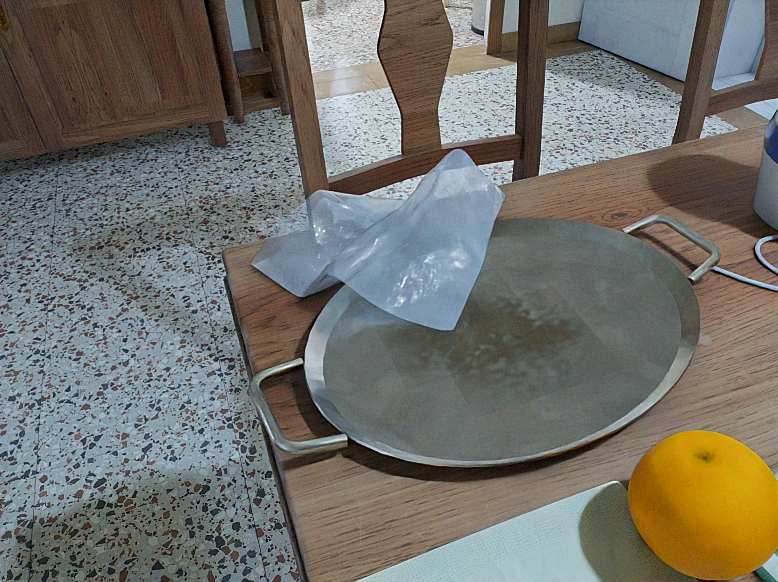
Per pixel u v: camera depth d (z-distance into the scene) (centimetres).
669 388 38.2
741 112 231.9
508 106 240.4
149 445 127.8
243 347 47.6
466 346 42.7
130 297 162.6
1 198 201.0
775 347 42.4
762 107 234.6
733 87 112.3
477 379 40.6
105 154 220.9
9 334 153.4
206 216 189.7
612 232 50.6
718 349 42.5
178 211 192.2
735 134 65.0
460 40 294.7
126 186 204.2
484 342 43.0
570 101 242.3
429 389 40.1
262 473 122.2
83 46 182.3
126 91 194.7
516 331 43.6
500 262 49.5
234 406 134.8
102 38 182.8
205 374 141.9
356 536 33.2
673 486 28.4
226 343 149.1
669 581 30.8
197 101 205.2
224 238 180.9
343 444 36.0
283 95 233.9
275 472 39.4
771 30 109.0
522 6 90.4
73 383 140.9
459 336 43.5
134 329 153.6
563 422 37.8
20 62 179.0
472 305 45.9
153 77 194.9
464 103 243.4
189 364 144.3
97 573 108.0
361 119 235.5
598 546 32.3
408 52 88.5
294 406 39.8
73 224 188.6
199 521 114.9
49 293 164.7
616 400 39.0
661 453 30.2
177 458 125.3
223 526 114.0
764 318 44.6
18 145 193.3
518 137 100.5
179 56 193.7
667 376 40.0
